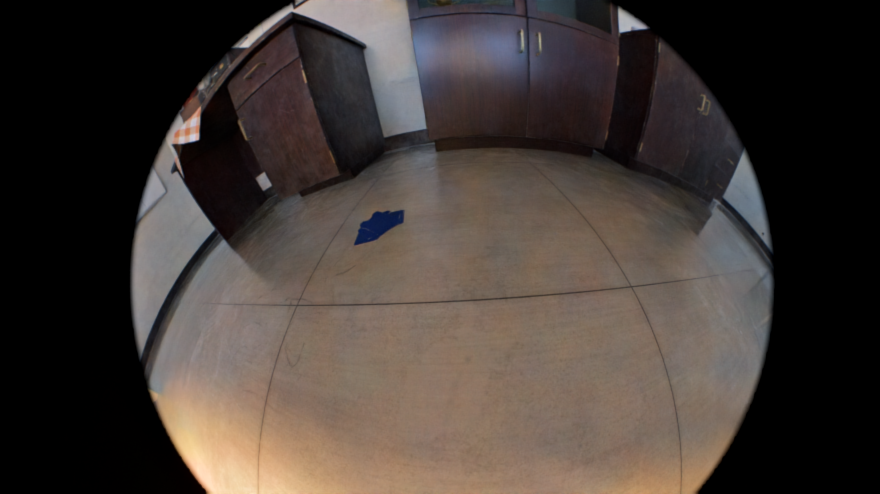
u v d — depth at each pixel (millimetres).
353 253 334
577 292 229
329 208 513
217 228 627
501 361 189
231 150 560
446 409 163
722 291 151
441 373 188
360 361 202
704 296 166
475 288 253
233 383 165
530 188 434
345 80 420
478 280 261
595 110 466
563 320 208
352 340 220
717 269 189
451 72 436
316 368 196
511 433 140
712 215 391
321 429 146
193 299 378
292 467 105
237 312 275
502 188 440
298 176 526
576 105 476
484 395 168
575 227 319
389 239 345
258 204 991
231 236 766
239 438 106
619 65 289
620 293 216
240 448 95
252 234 594
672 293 194
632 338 172
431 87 488
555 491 91
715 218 371
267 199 1082
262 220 690
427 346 209
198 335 234
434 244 320
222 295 333
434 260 295
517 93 491
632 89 326
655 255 252
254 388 167
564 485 92
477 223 346
